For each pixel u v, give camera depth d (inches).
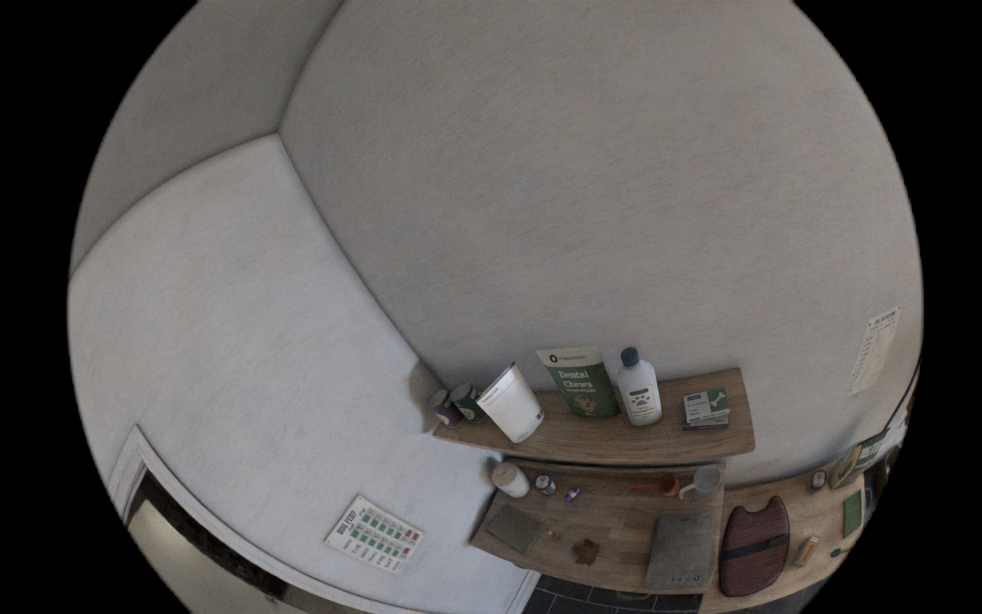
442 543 29.91
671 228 13.60
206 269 15.79
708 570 12.14
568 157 14.05
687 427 14.87
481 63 11.98
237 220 18.95
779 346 12.80
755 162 8.37
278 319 22.35
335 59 13.98
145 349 8.38
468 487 37.10
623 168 12.98
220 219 17.11
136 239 7.16
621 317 18.96
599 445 18.85
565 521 29.58
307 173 24.47
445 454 35.67
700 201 11.72
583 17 7.85
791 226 8.69
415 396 34.44
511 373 23.11
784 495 15.13
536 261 19.50
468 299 25.03
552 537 28.13
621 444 17.75
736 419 12.80
